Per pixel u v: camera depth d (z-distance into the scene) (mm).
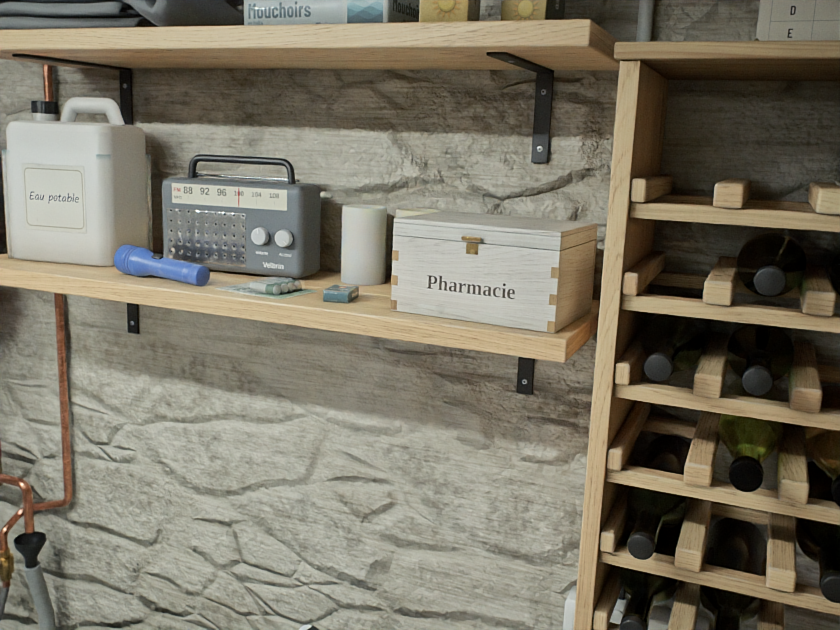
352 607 1471
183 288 1164
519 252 976
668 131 1132
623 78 892
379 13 1038
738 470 876
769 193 1096
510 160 1224
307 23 1085
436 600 1401
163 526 1614
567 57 999
